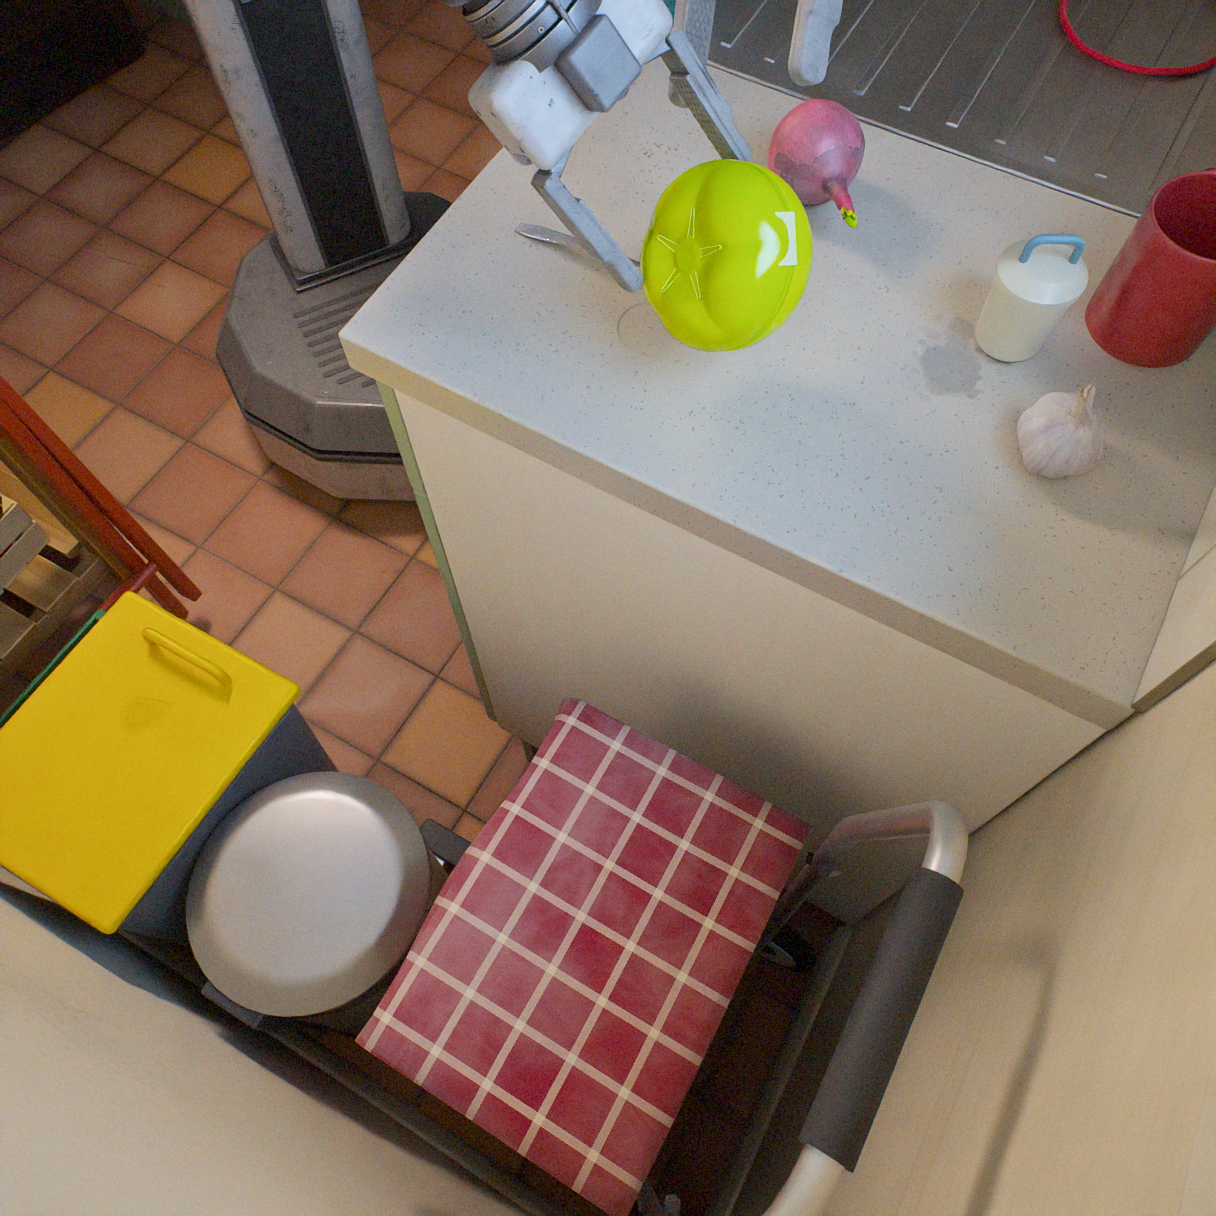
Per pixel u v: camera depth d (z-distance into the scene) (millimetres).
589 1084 735
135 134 2144
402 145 2132
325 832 1040
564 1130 720
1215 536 613
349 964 987
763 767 1013
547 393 714
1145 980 426
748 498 673
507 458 758
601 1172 709
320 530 1712
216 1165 592
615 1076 737
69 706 1079
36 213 2041
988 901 733
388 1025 752
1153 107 848
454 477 835
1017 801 797
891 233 780
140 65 2240
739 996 1377
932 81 866
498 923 785
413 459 853
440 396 732
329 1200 671
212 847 1047
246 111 1353
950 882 499
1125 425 698
